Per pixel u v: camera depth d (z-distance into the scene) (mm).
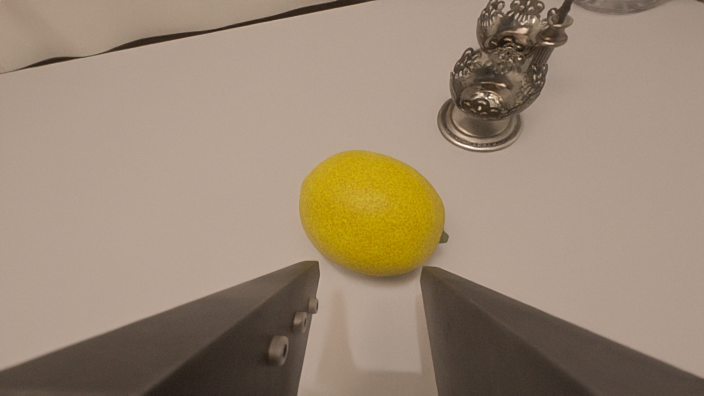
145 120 301
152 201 245
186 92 314
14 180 286
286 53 320
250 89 299
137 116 306
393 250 135
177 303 197
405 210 133
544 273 171
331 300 182
